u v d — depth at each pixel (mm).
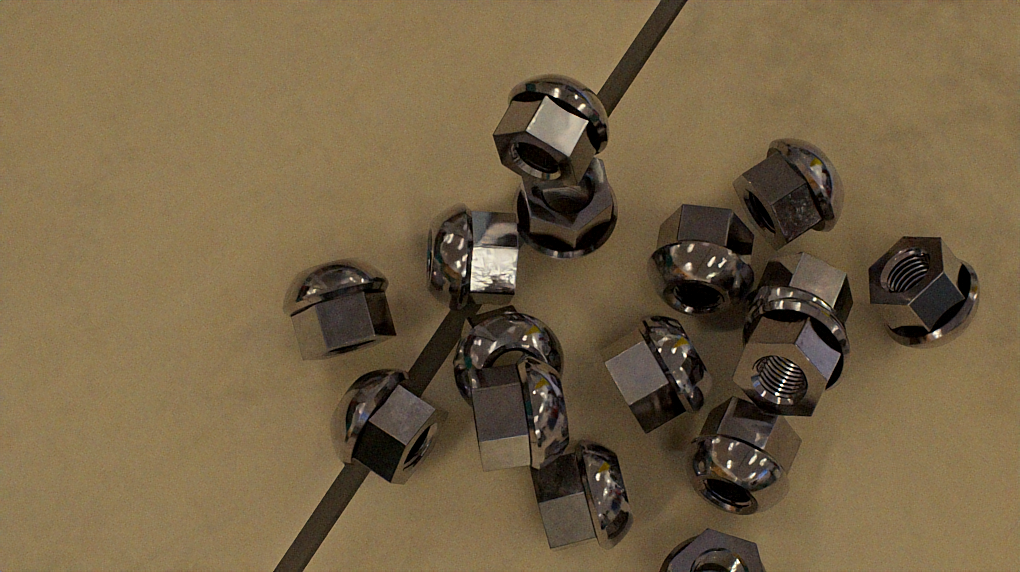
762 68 468
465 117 463
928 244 429
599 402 438
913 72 468
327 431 435
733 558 407
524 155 428
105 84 465
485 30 471
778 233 436
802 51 470
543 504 407
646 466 433
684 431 435
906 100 465
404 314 445
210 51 469
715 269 425
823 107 464
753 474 409
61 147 459
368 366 441
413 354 442
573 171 420
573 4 474
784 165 435
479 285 429
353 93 465
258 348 442
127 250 450
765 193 432
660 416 423
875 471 432
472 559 425
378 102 464
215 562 424
